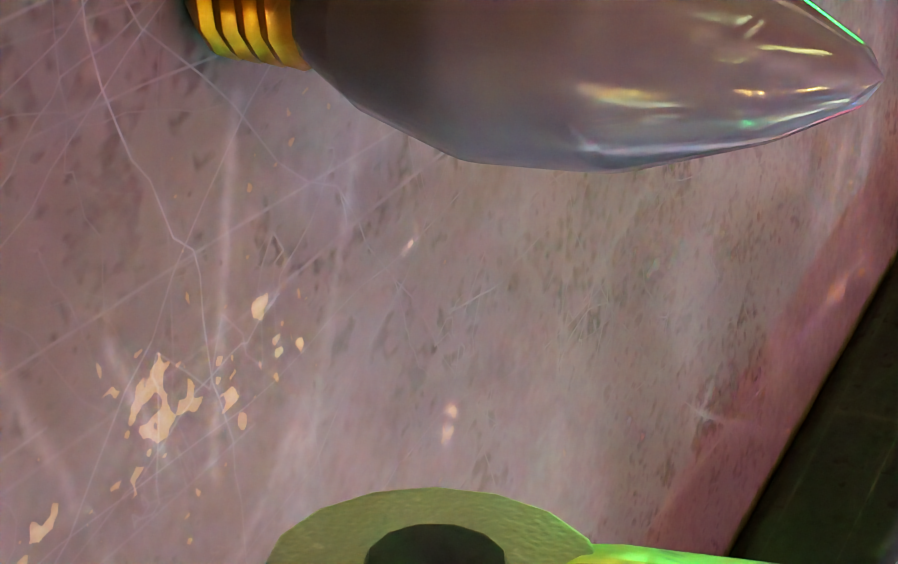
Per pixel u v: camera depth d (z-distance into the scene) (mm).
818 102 184
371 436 268
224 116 225
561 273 317
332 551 79
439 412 286
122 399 216
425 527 81
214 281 228
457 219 281
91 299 208
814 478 432
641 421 360
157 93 213
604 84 184
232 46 210
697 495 395
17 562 205
